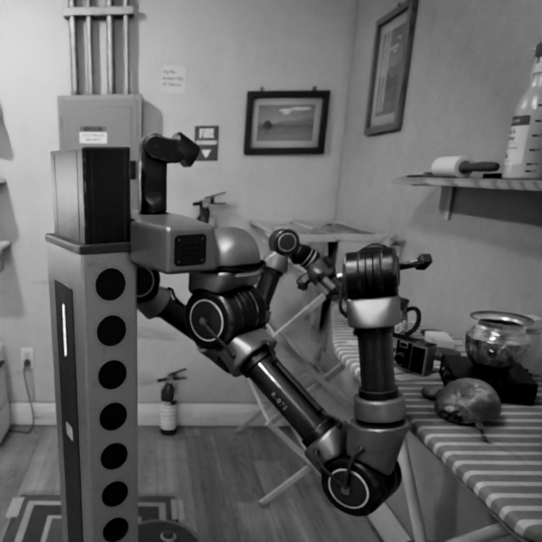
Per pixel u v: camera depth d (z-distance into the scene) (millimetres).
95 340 1086
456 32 1577
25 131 2543
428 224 1733
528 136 1132
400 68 1877
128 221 1058
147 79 2453
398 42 1926
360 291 834
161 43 2405
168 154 1126
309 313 2166
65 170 1091
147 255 987
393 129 1936
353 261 829
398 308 829
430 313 1721
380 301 830
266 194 2584
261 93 2431
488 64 1429
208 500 2294
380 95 2074
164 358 2862
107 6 2317
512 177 1168
